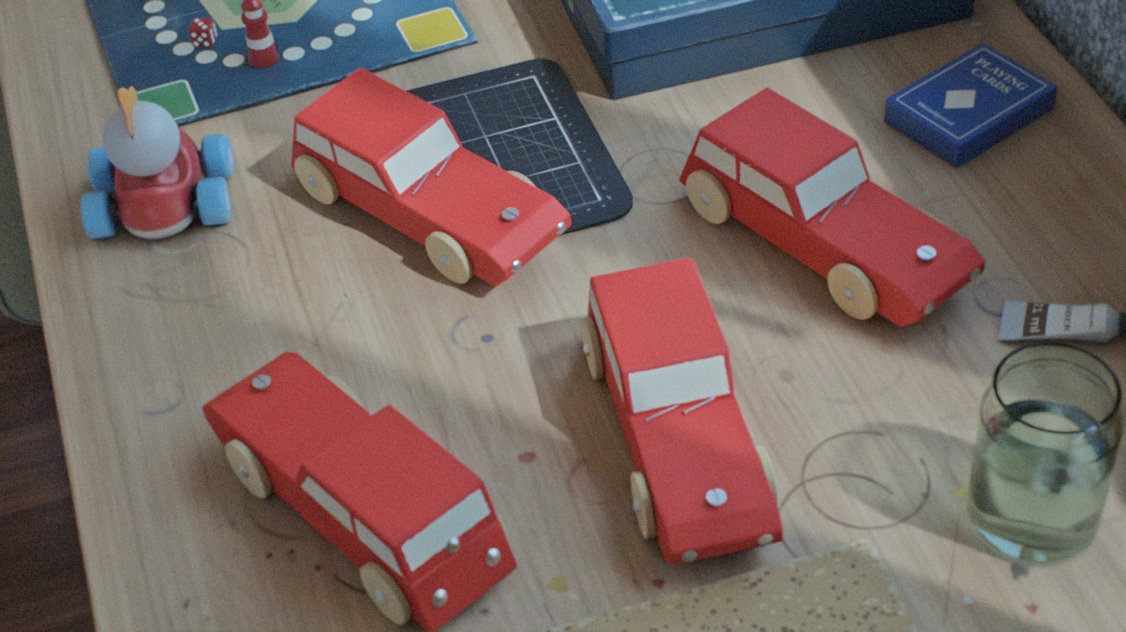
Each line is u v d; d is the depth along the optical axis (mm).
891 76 1229
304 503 956
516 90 1239
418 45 1283
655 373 963
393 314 1095
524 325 1081
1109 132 1173
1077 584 922
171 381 1067
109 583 962
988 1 1283
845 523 959
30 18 1345
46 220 1178
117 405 1055
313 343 1082
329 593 948
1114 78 1216
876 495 971
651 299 997
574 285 1103
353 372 1062
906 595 924
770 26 1224
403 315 1094
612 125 1211
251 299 1112
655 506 930
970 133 1151
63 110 1262
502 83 1246
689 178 1125
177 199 1140
